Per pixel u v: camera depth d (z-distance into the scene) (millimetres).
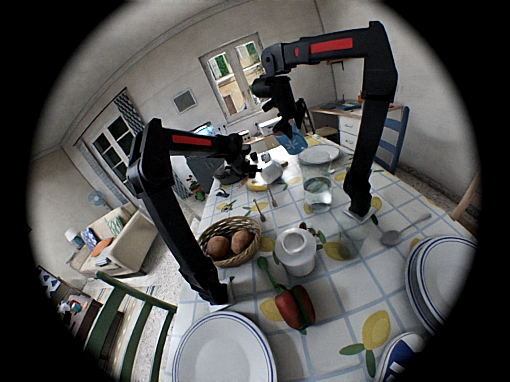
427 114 781
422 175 1042
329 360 170
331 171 607
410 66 717
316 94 2028
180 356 223
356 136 1277
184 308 351
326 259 334
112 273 1460
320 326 225
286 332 238
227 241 479
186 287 411
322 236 391
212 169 2283
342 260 314
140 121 1927
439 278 161
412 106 898
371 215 369
